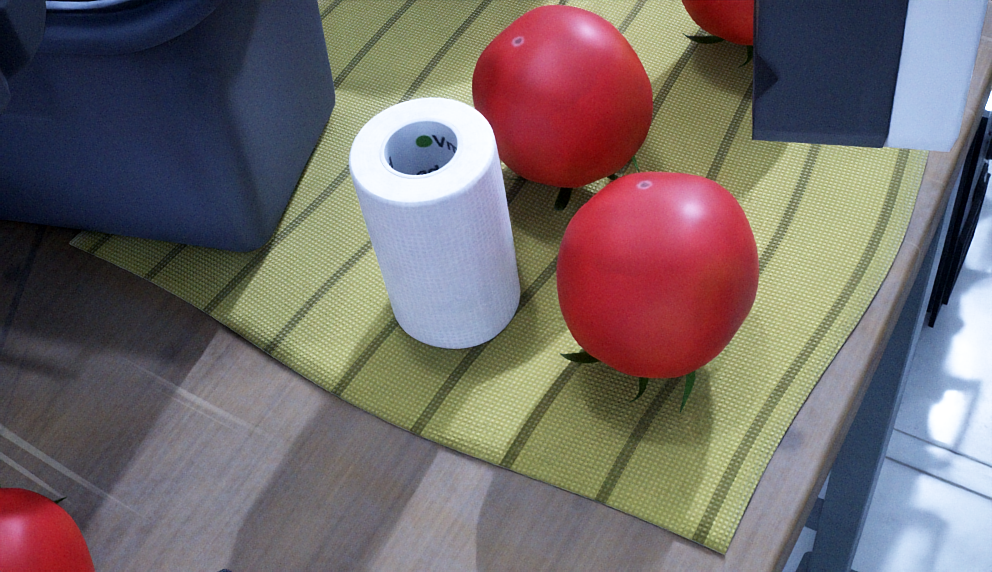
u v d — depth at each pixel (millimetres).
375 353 401
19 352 423
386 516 364
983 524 1198
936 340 1346
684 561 343
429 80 482
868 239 404
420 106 363
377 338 405
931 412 1290
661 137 446
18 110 387
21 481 388
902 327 776
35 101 379
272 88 412
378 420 386
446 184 342
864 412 873
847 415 368
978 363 1319
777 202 419
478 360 394
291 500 372
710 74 464
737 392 374
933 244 702
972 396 1294
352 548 359
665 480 358
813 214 413
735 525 346
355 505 368
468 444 375
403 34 501
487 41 492
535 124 385
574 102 383
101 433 396
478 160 346
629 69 390
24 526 318
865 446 906
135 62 345
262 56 398
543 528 355
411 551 356
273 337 411
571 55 385
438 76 482
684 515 350
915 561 1185
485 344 398
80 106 377
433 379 392
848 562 1066
